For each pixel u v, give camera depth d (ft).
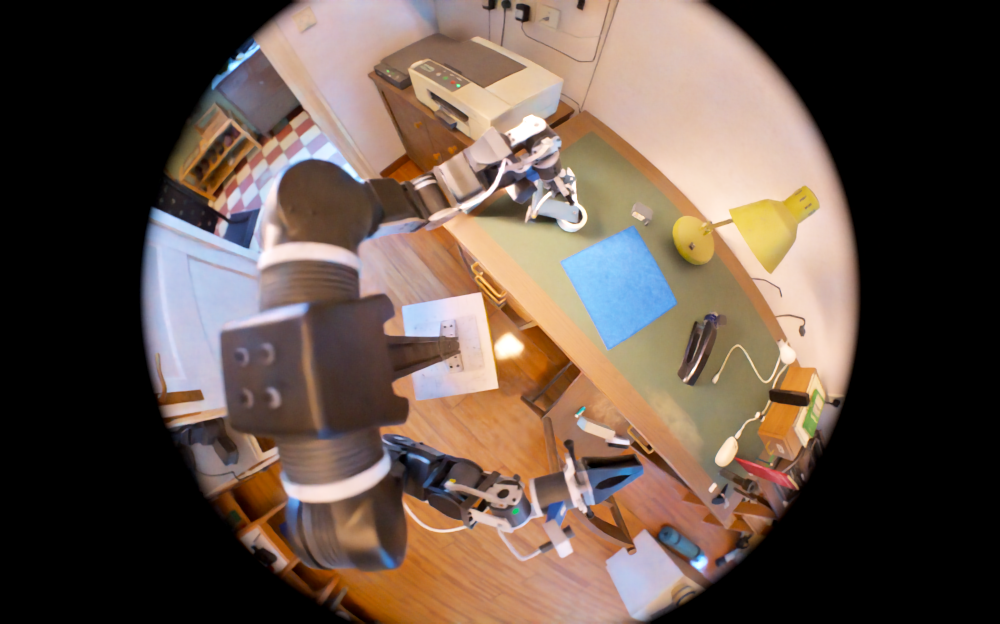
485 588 3.424
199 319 1.818
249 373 0.396
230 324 0.425
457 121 2.314
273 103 4.515
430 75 2.050
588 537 3.692
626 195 2.239
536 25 1.925
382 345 0.748
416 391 2.776
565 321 2.023
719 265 2.126
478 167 1.138
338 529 0.410
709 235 2.097
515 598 3.356
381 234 0.978
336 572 3.329
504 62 2.091
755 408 1.851
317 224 0.578
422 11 2.390
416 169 5.037
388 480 0.613
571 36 1.806
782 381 1.891
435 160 3.712
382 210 0.889
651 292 2.061
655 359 1.965
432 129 2.848
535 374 4.313
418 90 2.345
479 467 1.089
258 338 0.410
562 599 3.325
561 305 2.045
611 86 2.017
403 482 0.863
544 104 2.227
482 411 4.193
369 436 0.569
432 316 2.933
